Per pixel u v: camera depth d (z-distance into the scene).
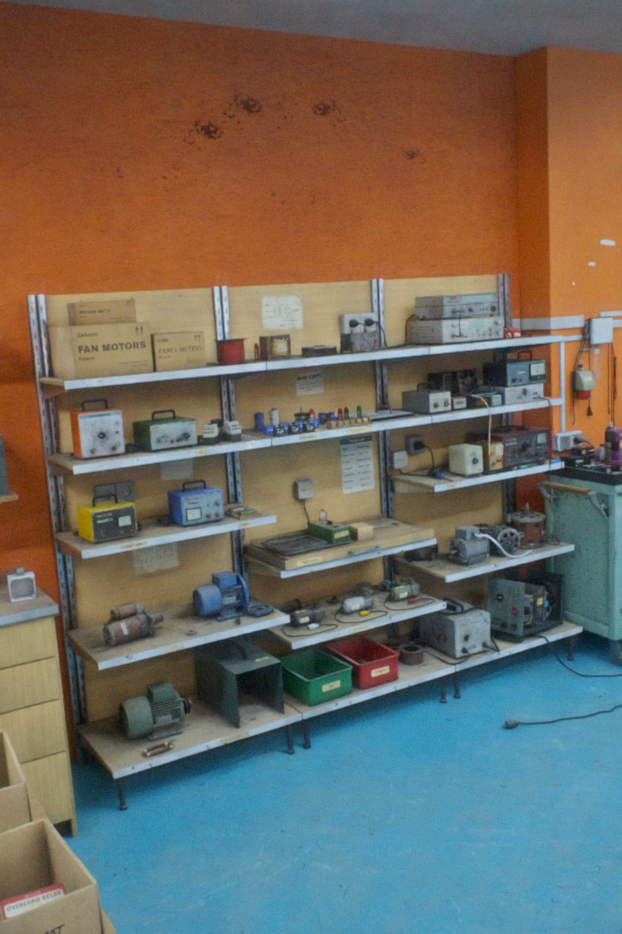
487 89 4.586
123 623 3.561
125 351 3.415
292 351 4.164
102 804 3.550
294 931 2.766
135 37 3.673
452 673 4.587
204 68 3.833
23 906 1.456
